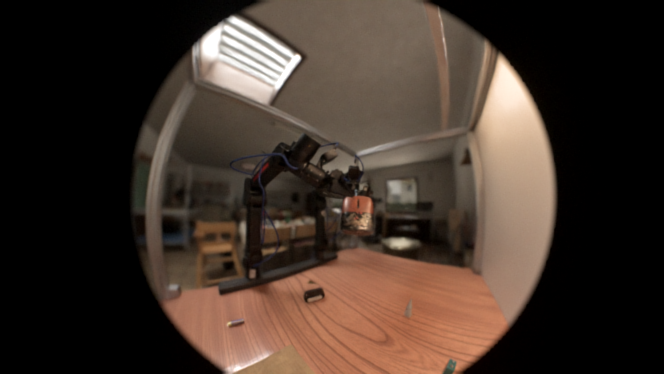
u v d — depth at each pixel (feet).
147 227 0.489
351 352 0.599
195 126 4.724
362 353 0.586
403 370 0.398
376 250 9.082
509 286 0.571
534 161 0.415
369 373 0.415
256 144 8.509
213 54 2.033
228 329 0.570
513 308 0.400
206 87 0.858
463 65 2.061
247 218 1.324
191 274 2.959
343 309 1.120
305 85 3.868
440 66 0.828
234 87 3.387
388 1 1.024
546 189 0.320
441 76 0.947
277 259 6.549
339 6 1.250
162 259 0.589
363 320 0.952
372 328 0.842
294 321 0.882
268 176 1.249
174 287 0.606
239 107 4.419
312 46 2.338
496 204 1.113
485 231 1.416
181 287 2.099
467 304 0.848
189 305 0.586
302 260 6.872
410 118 5.501
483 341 0.369
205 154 8.851
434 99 3.913
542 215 0.354
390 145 2.911
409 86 3.598
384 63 2.844
